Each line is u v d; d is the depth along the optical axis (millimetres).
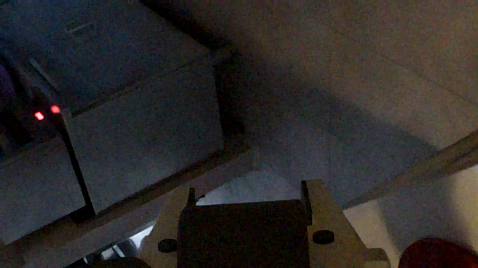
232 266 160
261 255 160
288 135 3027
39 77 2958
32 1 3579
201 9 3180
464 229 790
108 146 2969
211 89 3082
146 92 2909
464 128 2055
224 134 3334
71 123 2806
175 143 3155
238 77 3181
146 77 2878
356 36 2292
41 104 3032
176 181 3282
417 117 2218
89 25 3289
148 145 3080
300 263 158
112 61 3015
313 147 2887
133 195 3206
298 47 2627
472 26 1846
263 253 160
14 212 2961
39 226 3074
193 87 3023
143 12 3294
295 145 3015
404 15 2050
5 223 2970
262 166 3412
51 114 2942
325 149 2810
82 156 2928
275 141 3162
